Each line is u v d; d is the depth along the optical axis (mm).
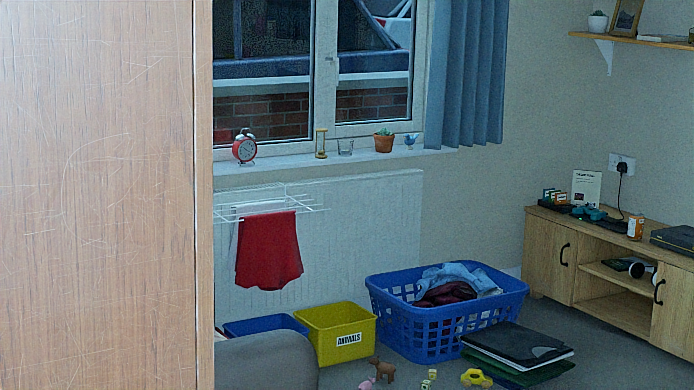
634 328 4174
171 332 853
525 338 3842
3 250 760
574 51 4711
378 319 4111
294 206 3970
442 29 4106
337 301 4193
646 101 4478
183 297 852
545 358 3703
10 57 730
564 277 4468
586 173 4598
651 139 4475
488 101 4294
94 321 813
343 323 4160
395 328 3997
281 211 3637
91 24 756
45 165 762
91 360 820
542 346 3777
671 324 3941
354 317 4125
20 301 776
